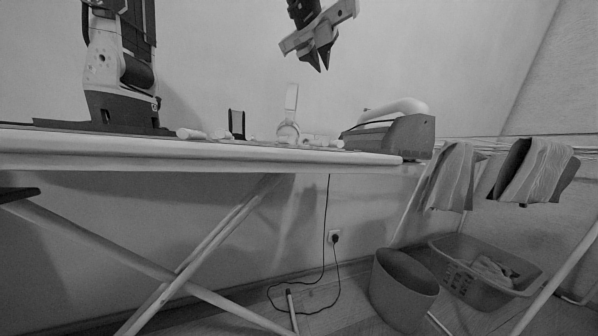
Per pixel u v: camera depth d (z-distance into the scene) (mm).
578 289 789
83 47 356
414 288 670
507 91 934
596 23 758
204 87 450
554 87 863
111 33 213
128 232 496
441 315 669
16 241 415
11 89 340
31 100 354
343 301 696
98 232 470
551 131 869
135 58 247
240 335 545
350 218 813
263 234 666
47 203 413
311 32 247
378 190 820
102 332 524
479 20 706
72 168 96
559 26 852
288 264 765
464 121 885
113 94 228
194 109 458
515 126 991
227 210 582
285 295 703
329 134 628
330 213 757
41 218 225
